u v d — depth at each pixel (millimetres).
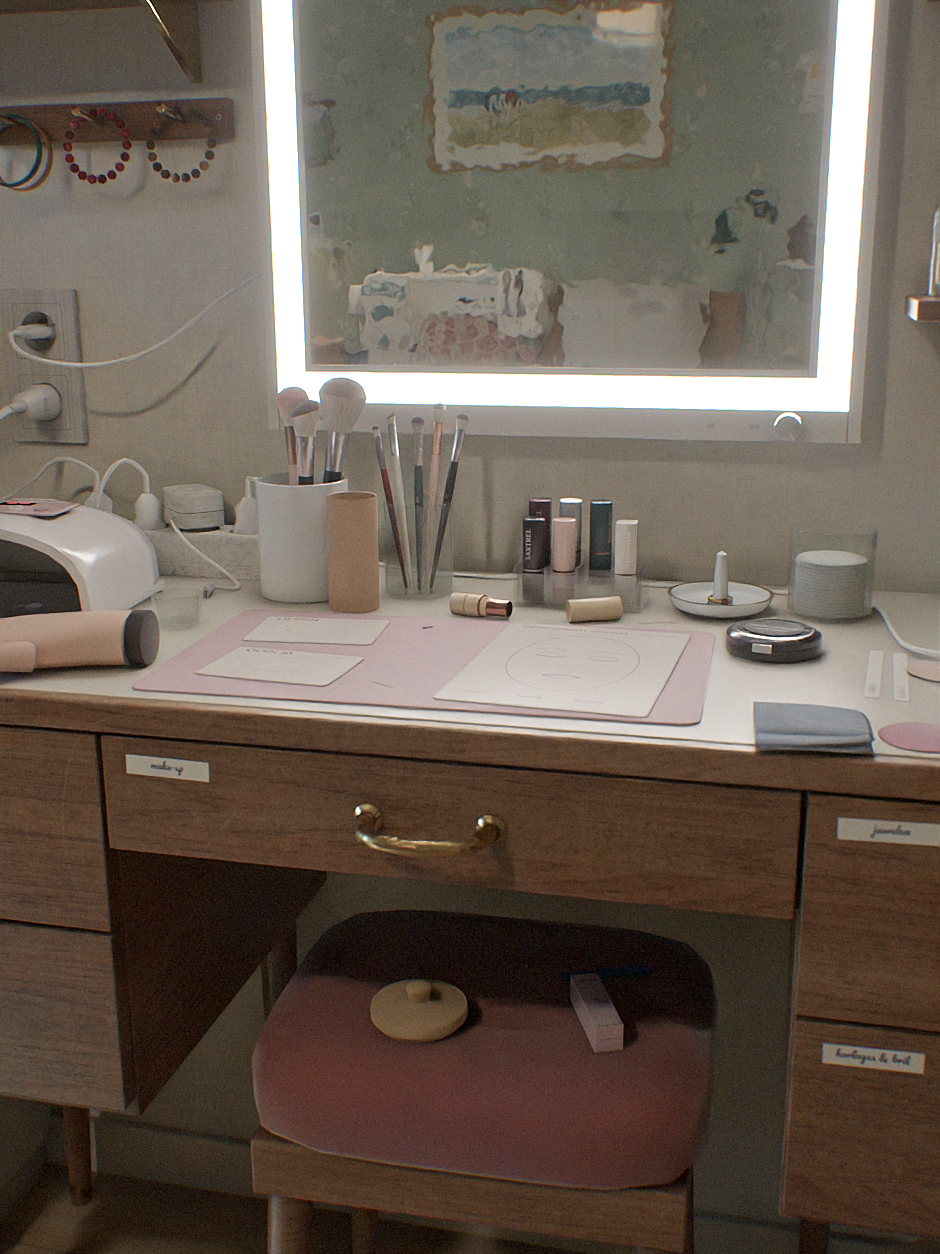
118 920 995
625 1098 995
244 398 1344
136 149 1307
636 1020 1088
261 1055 1073
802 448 1226
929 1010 849
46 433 1397
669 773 847
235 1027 1534
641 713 889
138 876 1019
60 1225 1532
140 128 1287
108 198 1327
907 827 823
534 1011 1109
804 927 855
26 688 962
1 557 1275
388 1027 1058
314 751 911
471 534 1322
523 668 989
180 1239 1509
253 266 1308
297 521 1174
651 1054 1038
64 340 1366
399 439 1316
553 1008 1113
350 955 1191
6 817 983
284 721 904
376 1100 1017
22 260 1365
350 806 912
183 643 1073
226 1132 1574
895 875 832
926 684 956
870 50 1099
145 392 1368
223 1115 1569
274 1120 1054
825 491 1230
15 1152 1539
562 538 1158
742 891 859
